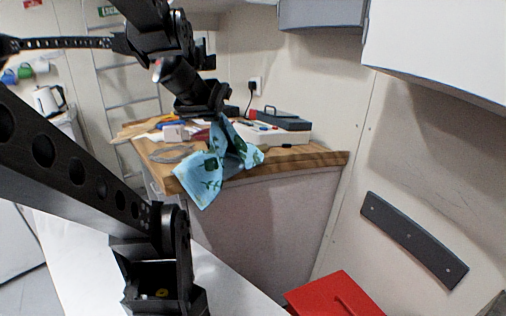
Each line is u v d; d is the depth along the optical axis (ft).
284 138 2.026
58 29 2.353
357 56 1.276
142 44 0.603
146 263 1.024
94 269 1.503
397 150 1.523
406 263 1.955
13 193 0.262
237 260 2.570
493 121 0.745
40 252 4.606
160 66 0.836
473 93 0.549
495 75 0.418
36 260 4.680
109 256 1.576
